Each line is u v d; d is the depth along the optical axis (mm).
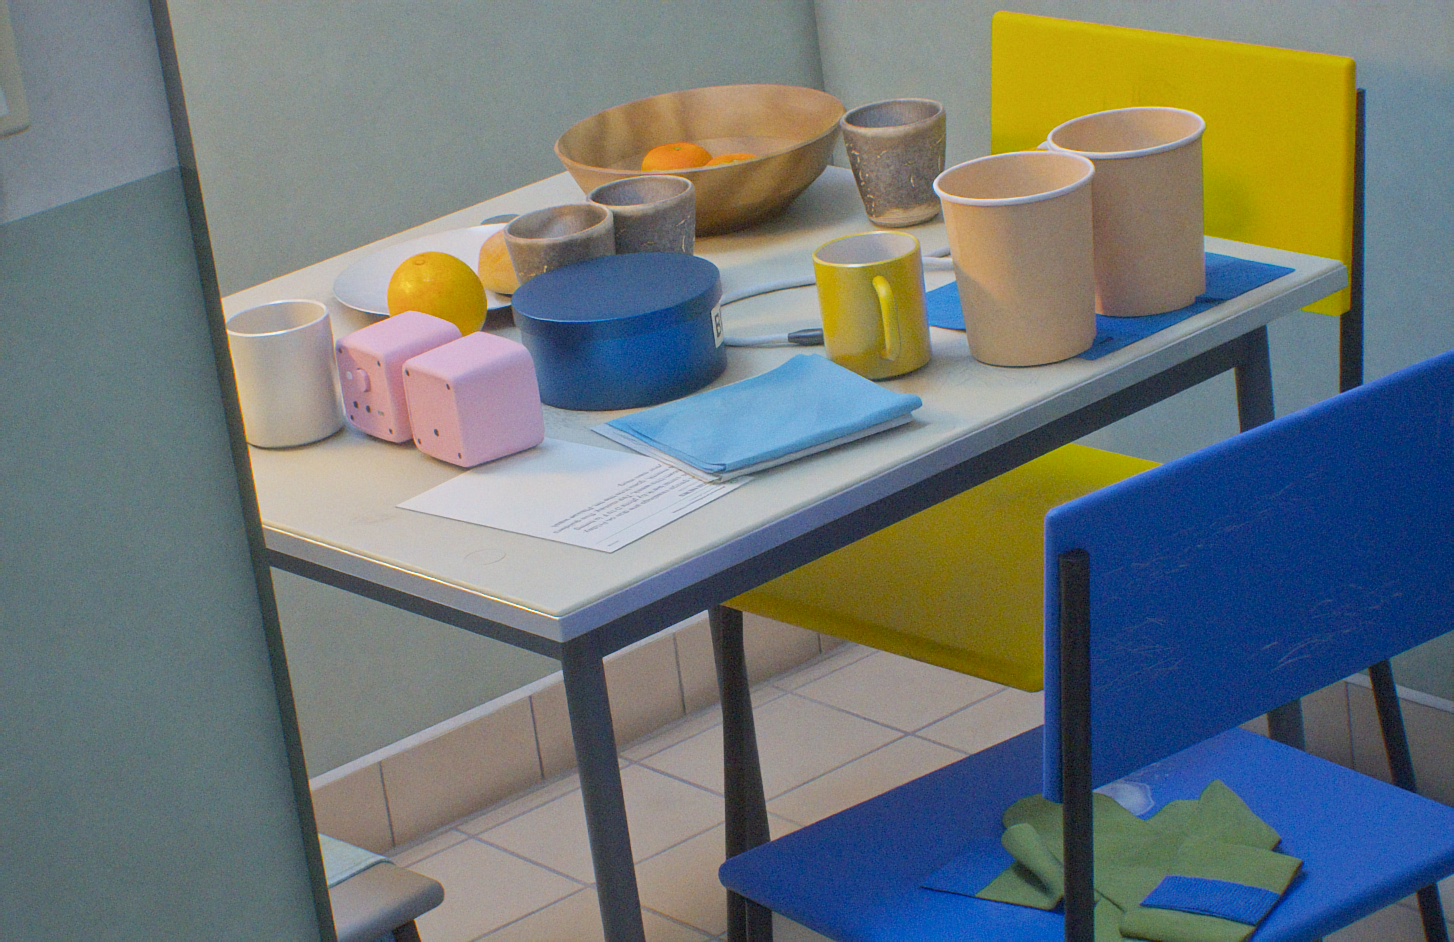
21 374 2039
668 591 2907
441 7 4133
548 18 4217
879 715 4452
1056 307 3158
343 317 3500
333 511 3079
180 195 2076
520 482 3081
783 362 3256
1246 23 3959
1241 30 3967
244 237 4041
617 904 2993
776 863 3113
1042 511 3691
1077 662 2689
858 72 4412
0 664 2064
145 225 2067
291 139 4053
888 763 4339
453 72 4157
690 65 4343
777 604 3581
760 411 3135
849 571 3620
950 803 3170
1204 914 2934
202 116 3985
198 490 2116
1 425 2038
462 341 3147
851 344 3179
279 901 2198
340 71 4073
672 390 3206
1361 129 3526
